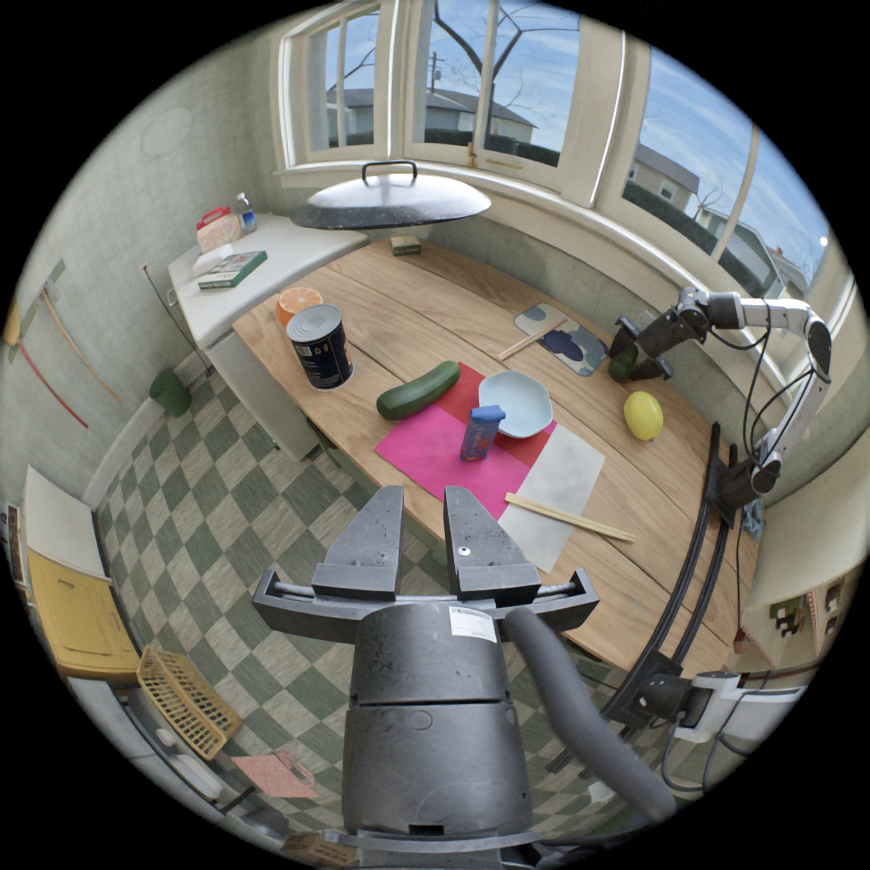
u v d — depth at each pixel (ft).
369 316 1.801
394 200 0.998
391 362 1.610
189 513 3.701
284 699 2.491
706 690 0.342
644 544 1.164
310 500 4.057
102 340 2.293
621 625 0.971
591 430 1.486
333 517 3.966
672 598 0.984
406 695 0.180
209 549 3.478
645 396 1.337
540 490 1.286
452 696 0.180
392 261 2.179
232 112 1.234
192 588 3.091
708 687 0.339
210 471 4.113
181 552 3.344
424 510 1.232
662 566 1.100
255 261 2.156
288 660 2.856
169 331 3.831
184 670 2.028
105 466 3.334
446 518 0.538
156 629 2.450
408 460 1.328
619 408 1.556
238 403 4.803
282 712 2.350
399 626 0.255
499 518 1.219
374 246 2.335
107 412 3.069
